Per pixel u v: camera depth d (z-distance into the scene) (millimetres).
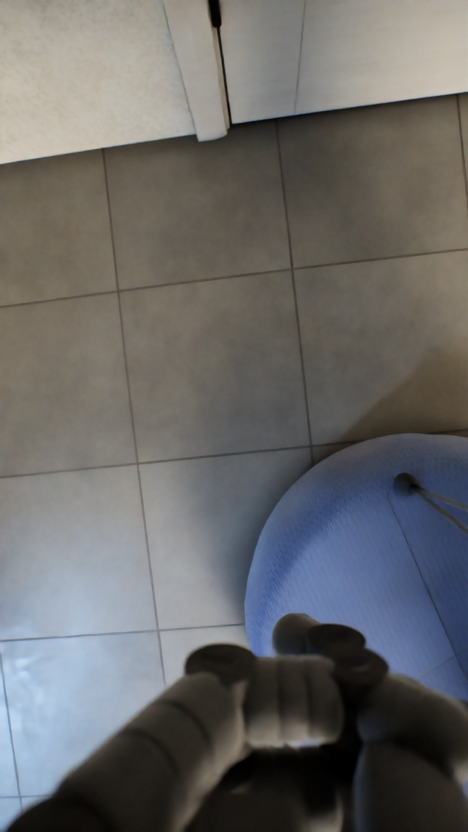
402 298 711
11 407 753
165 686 757
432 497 490
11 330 748
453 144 698
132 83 592
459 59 614
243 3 492
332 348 720
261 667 128
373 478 560
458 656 547
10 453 756
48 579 761
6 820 783
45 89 585
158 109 650
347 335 718
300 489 648
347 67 608
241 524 739
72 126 666
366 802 103
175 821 90
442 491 541
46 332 745
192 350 733
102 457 748
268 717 120
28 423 752
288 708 121
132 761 91
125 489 747
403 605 548
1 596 767
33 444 753
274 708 120
